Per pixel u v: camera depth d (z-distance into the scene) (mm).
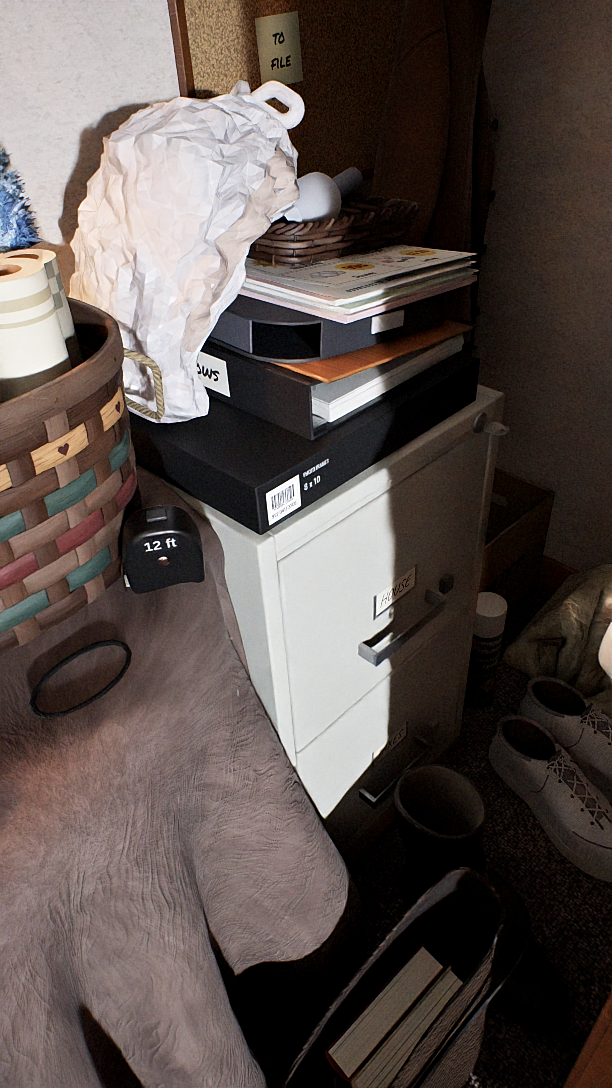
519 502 1542
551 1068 925
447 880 793
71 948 433
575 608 1352
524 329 1377
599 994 988
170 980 507
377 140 1135
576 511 1488
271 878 693
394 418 694
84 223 627
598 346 1288
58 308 492
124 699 444
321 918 784
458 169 1048
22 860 371
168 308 593
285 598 670
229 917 721
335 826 980
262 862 671
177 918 487
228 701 548
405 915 776
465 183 1065
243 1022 945
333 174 1099
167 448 659
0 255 490
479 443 820
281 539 628
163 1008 524
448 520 844
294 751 807
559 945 1039
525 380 1428
